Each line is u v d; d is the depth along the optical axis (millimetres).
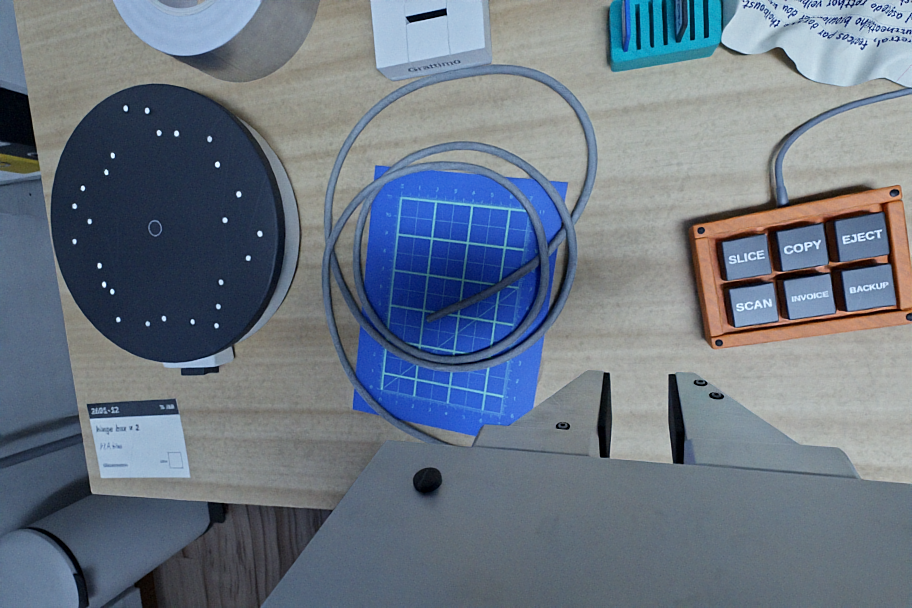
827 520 75
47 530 993
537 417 130
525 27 292
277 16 298
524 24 292
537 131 298
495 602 70
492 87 301
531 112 297
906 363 263
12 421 1109
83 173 344
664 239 287
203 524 1293
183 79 357
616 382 303
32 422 1149
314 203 342
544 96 294
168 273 336
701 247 265
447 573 76
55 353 1205
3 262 1106
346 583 77
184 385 390
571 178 296
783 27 255
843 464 93
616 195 290
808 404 278
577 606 68
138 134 328
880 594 63
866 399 270
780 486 83
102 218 345
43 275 1186
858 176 259
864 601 62
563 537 79
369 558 81
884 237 238
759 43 257
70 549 982
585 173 293
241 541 1332
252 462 382
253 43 303
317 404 361
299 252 349
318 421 362
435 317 320
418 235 321
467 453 104
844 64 250
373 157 327
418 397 335
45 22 382
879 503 76
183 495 404
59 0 377
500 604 70
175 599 1420
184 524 1222
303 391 362
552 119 295
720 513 79
